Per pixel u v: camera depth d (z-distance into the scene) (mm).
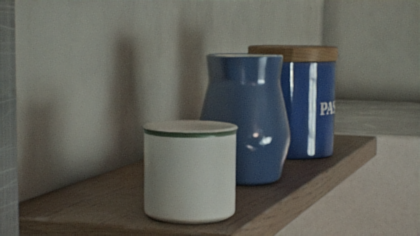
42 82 933
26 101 907
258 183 996
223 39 1448
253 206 890
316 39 2032
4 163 429
